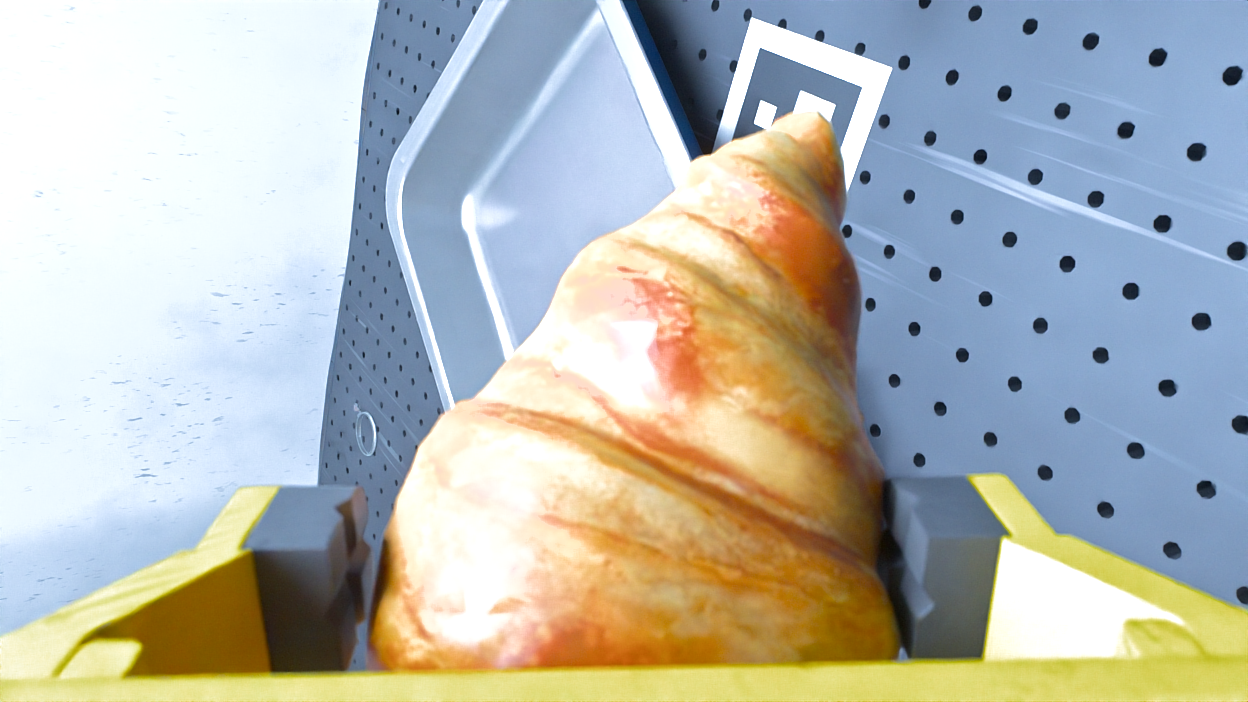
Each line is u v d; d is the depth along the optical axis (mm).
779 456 111
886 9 407
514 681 71
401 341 809
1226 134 307
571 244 600
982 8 372
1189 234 318
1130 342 335
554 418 112
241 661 105
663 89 495
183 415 880
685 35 507
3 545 830
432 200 689
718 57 488
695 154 484
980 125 375
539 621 97
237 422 914
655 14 525
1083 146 344
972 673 72
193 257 810
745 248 122
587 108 578
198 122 771
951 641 111
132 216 768
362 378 880
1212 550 318
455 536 105
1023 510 111
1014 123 364
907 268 406
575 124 589
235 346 875
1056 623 101
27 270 741
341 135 844
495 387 123
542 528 101
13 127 698
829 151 137
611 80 558
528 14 562
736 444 110
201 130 774
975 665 73
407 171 670
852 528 114
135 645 86
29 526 836
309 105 819
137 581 97
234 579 102
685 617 98
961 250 385
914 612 111
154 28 724
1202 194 314
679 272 118
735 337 114
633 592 98
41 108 704
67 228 744
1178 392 323
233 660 104
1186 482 323
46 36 688
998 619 108
